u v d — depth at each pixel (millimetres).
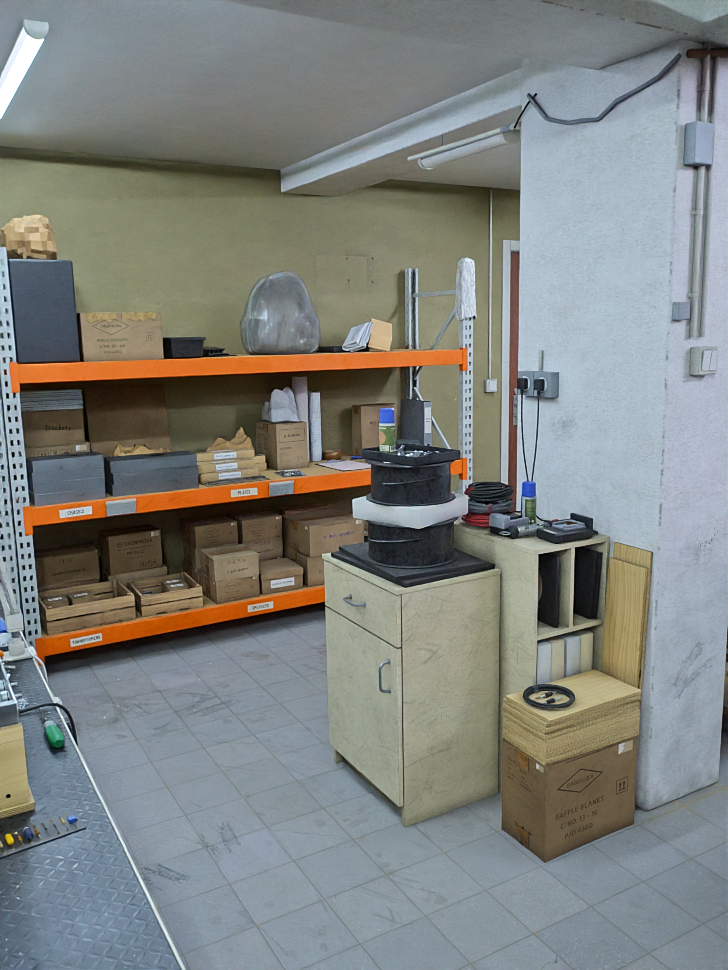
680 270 2405
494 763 2785
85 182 4157
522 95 2839
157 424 4442
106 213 4227
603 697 2510
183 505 3994
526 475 2963
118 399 4357
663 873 2389
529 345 2939
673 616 2609
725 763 2981
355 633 2747
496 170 4786
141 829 2649
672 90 2319
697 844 2520
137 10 2325
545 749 2390
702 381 2520
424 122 3429
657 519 2524
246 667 3915
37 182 4049
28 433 3974
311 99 3250
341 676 2872
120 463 3876
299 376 4731
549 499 2933
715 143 2402
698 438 2548
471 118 3166
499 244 5462
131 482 3906
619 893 2309
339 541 4510
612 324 2597
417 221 5131
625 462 2610
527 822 2499
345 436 5097
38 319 3603
